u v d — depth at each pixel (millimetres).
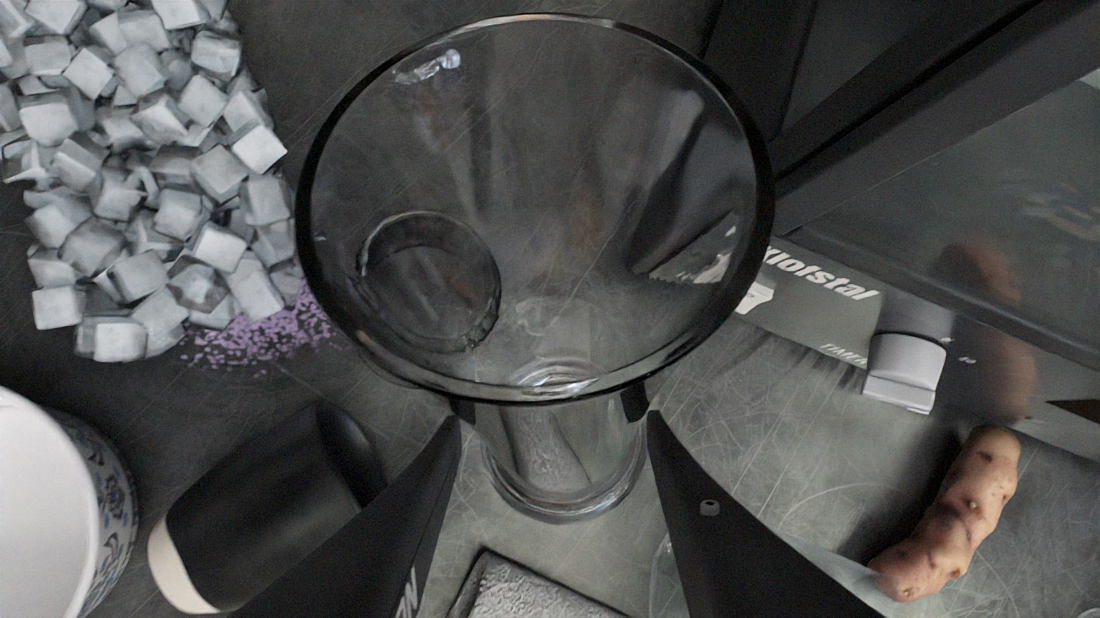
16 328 375
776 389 452
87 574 294
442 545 398
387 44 442
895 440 462
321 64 432
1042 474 479
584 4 473
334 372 403
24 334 375
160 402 383
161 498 375
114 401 378
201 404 386
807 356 460
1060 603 465
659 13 483
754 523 116
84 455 320
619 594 412
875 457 457
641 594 414
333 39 436
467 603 387
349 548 112
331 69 432
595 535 415
